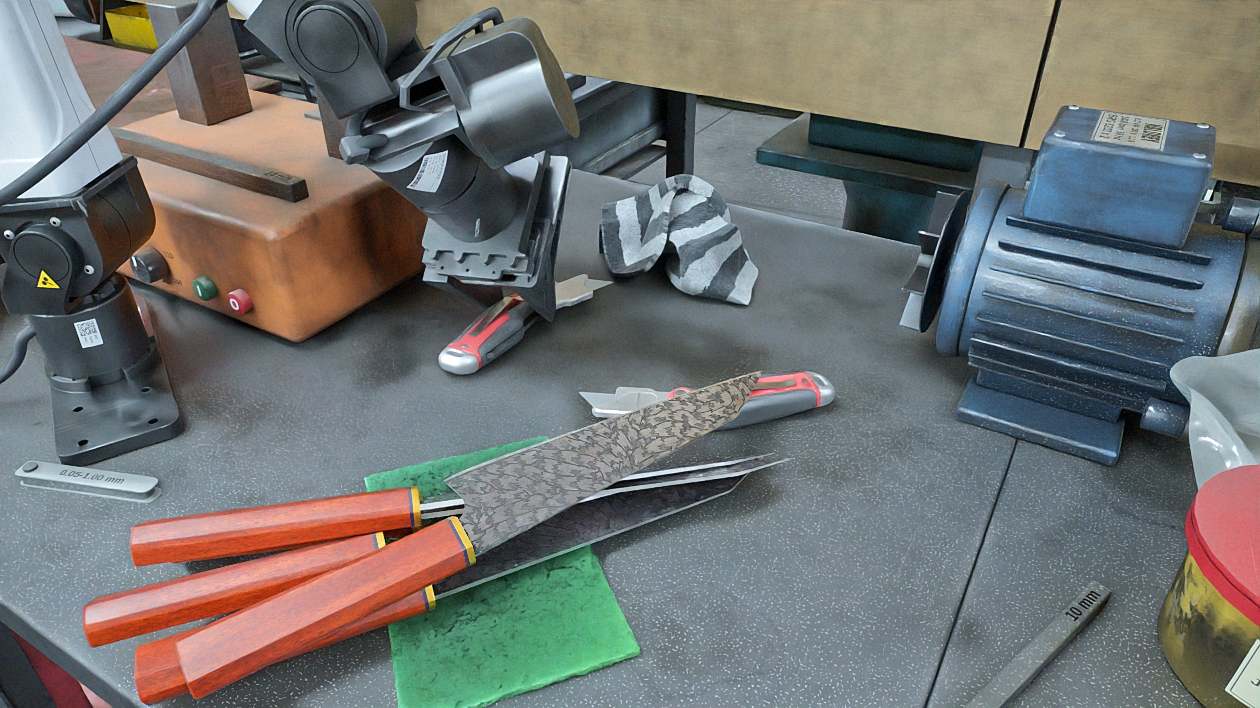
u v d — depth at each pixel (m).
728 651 0.410
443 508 0.458
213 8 0.439
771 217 0.822
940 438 0.542
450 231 0.560
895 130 0.998
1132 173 0.470
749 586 0.444
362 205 0.635
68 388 0.572
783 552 0.463
